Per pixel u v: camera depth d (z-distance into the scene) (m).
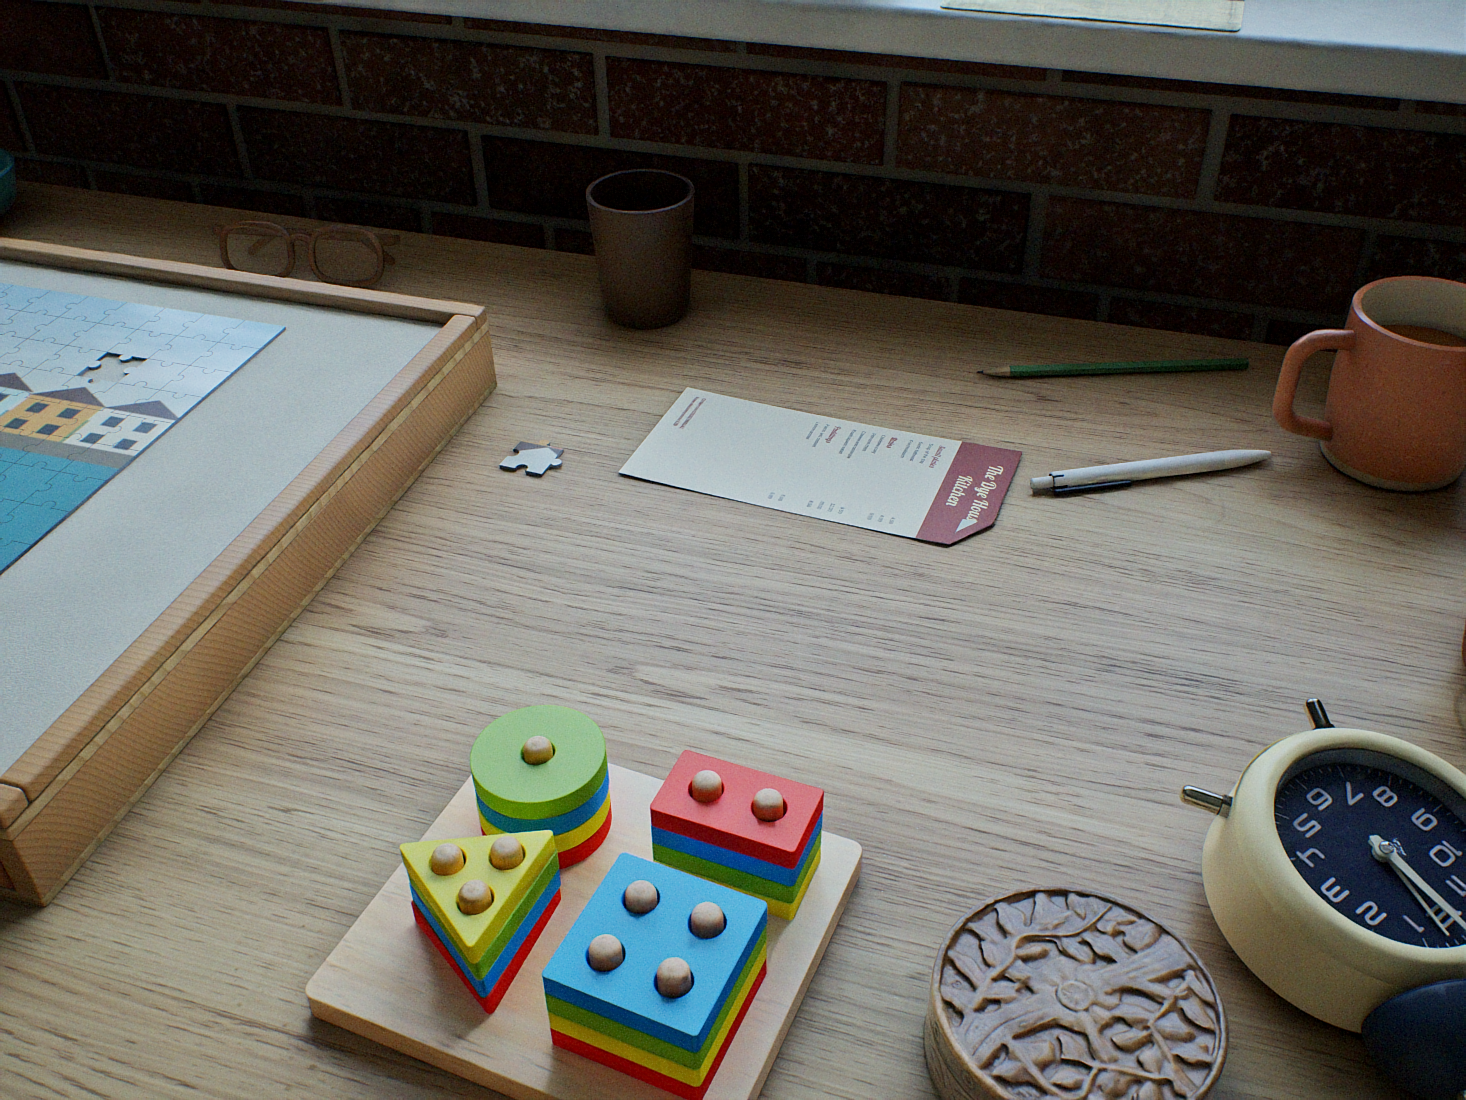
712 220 1.145
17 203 1.105
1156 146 1.004
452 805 0.584
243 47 1.183
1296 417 0.777
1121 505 0.766
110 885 0.570
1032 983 0.489
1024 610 0.698
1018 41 0.842
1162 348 0.901
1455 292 0.768
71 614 0.632
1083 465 0.797
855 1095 0.492
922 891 0.562
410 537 0.753
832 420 0.838
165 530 0.682
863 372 0.882
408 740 0.632
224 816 0.598
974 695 0.650
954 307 0.948
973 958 0.498
